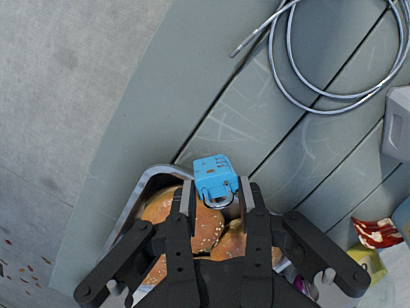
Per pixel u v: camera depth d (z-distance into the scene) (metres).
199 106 0.255
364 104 0.245
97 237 0.371
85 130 0.973
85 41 0.790
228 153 0.282
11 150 1.038
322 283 0.093
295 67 0.226
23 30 0.757
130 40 0.792
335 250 0.100
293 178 0.299
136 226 0.132
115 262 0.108
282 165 0.289
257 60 0.228
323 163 0.286
